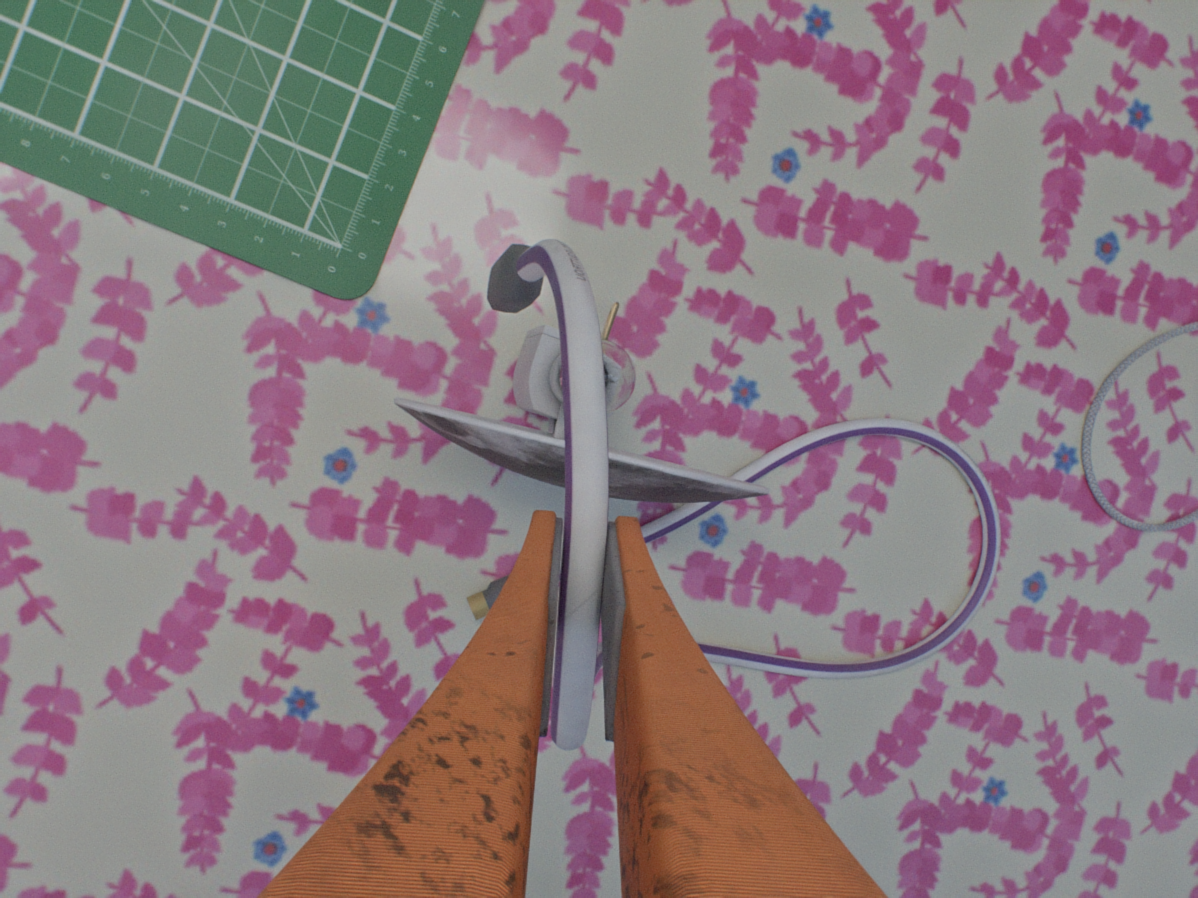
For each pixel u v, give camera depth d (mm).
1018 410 401
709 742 83
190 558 345
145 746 347
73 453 335
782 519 386
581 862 381
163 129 330
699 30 364
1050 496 407
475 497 362
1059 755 418
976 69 386
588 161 360
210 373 341
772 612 388
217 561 347
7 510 333
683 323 372
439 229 352
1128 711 422
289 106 336
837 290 382
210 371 341
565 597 149
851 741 399
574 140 359
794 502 386
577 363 151
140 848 349
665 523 370
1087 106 396
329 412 350
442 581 362
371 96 341
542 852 378
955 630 396
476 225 354
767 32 369
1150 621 421
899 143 382
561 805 378
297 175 339
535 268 196
